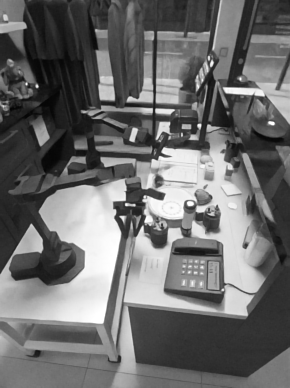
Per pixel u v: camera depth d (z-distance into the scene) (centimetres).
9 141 144.4
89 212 124.0
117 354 117.4
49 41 181.9
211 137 156.7
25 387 114.0
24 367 120.1
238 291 74.5
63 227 115.8
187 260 78.6
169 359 110.3
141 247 87.2
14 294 89.6
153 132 251.5
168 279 74.6
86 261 101.1
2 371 118.7
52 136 212.1
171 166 127.5
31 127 179.8
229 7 204.9
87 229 115.0
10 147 145.7
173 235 91.7
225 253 85.5
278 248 51.8
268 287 57.3
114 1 173.6
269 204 59.3
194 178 119.4
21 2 188.3
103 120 114.0
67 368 120.0
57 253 90.9
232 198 109.1
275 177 68.3
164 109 278.1
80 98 240.3
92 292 90.5
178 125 155.3
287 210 57.6
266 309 64.6
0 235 143.3
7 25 149.1
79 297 89.0
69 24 174.1
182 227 89.9
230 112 108.3
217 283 70.0
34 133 184.3
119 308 123.5
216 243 78.1
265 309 64.6
